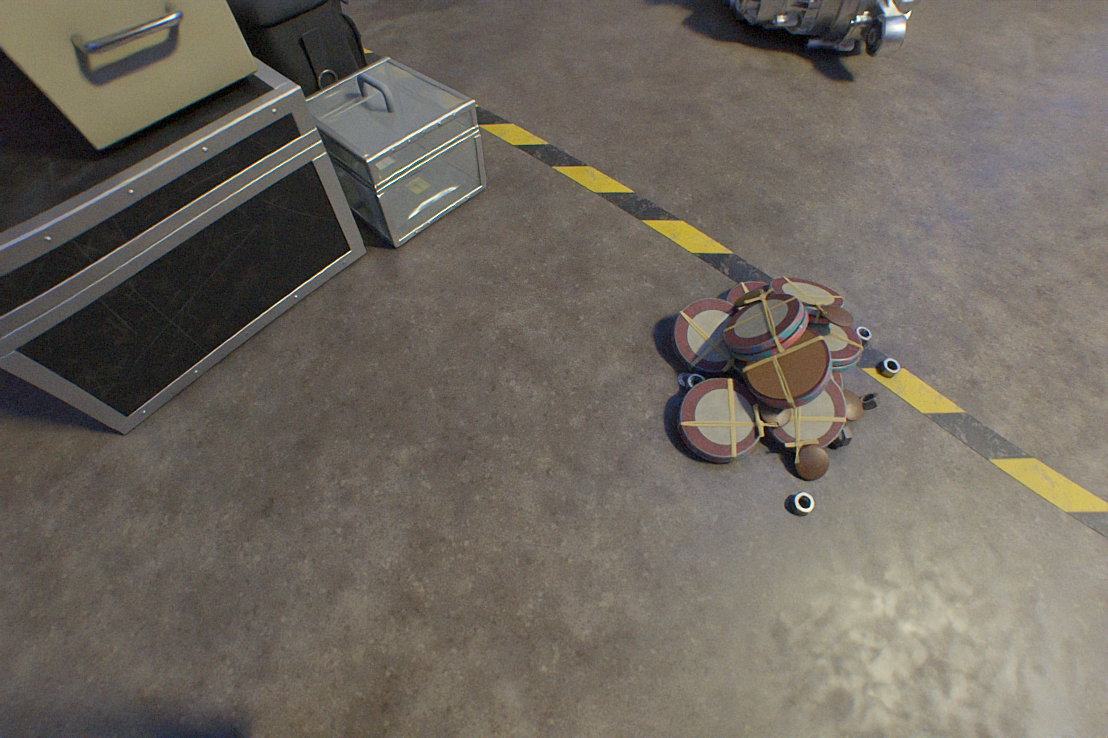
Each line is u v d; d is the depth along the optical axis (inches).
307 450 24.86
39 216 17.61
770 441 24.61
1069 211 32.71
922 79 41.50
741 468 23.97
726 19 46.97
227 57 20.13
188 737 18.56
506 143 36.49
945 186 34.11
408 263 30.77
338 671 19.88
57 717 18.97
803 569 21.54
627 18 46.97
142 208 19.56
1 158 19.65
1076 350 26.88
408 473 24.21
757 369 23.73
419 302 29.25
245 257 24.89
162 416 25.95
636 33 45.27
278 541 22.61
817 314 24.53
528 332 28.04
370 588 21.59
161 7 17.54
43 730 18.77
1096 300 28.69
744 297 25.84
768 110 38.62
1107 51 43.19
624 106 38.75
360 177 27.67
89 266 19.28
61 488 23.94
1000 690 18.81
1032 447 23.98
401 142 26.31
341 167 28.90
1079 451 23.81
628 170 34.67
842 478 23.54
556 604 21.21
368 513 23.27
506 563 22.10
